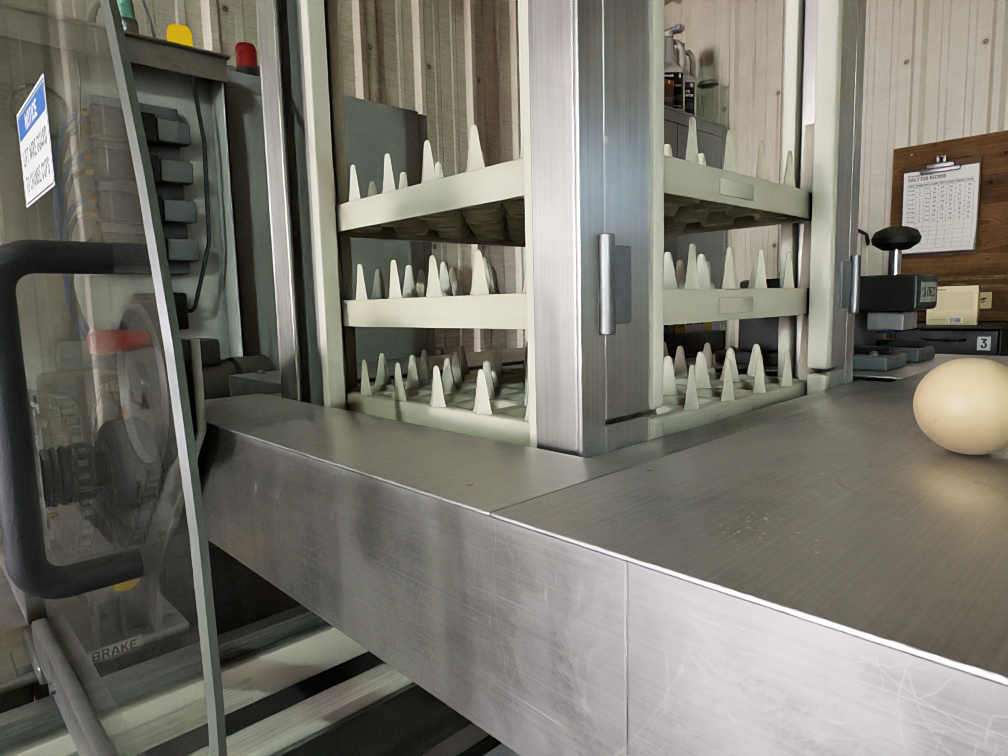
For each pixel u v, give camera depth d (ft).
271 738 1.709
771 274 8.896
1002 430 0.884
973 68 7.057
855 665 0.485
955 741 0.442
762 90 8.738
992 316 6.752
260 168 3.137
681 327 2.689
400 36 6.937
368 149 3.536
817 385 1.772
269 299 3.211
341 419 1.412
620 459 1.044
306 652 1.948
